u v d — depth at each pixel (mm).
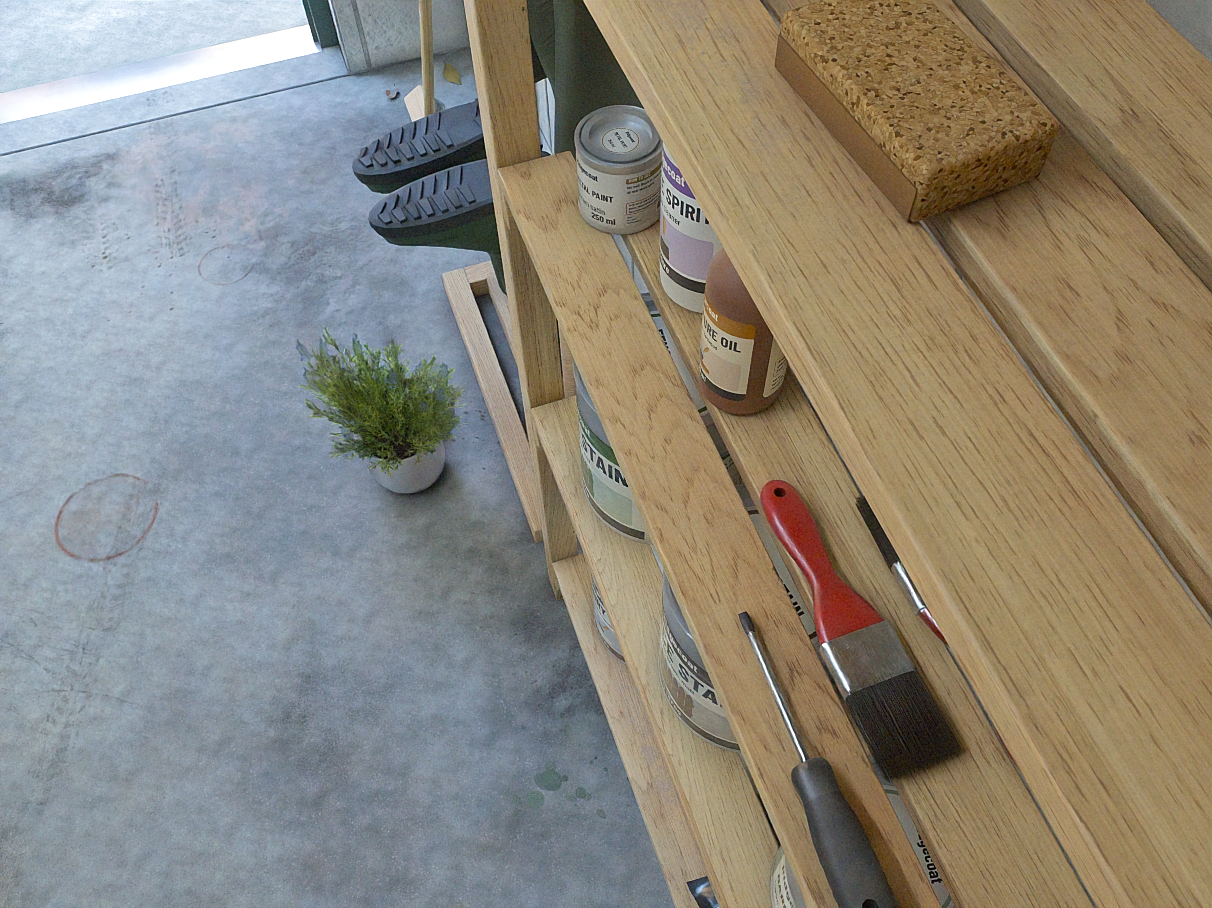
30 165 2358
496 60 886
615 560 1179
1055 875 633
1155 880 283
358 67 2502
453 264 2173
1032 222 417
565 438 1269
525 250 1076
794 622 725
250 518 1852
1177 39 478
